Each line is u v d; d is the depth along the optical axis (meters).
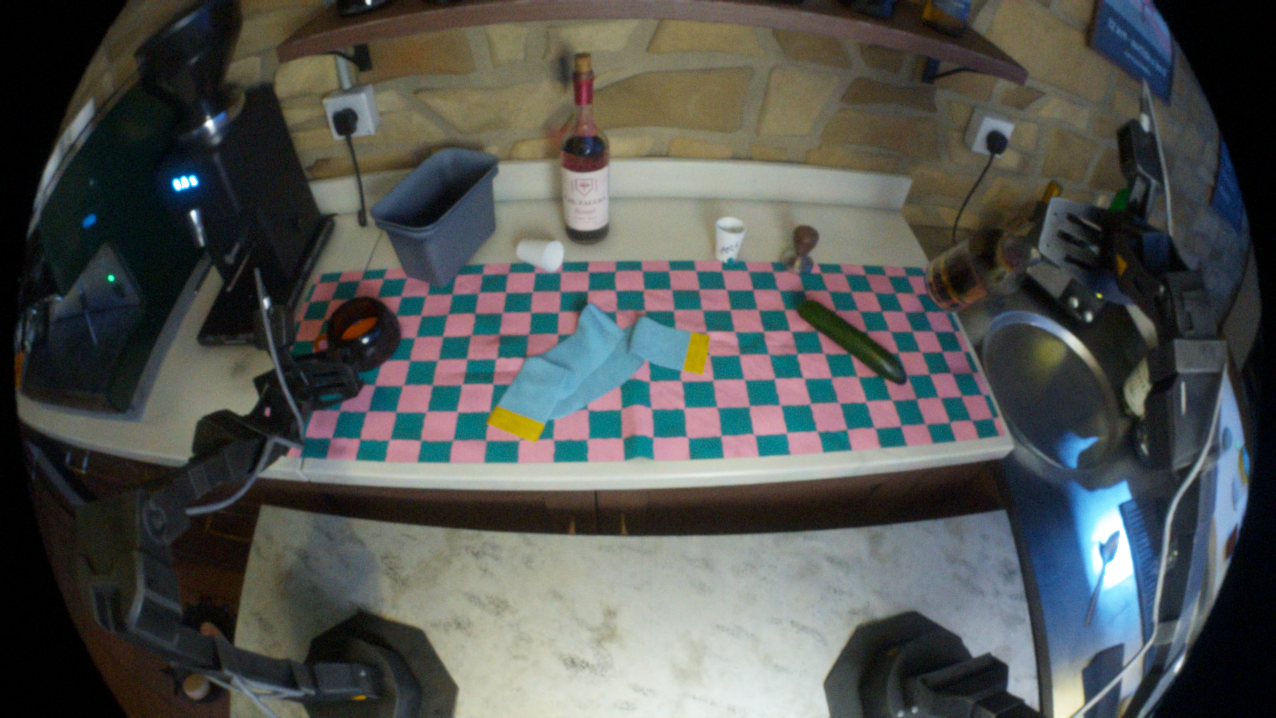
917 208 1.054
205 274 0.677
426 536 0.641
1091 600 0.562
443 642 0.559
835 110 0.883
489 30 0.738
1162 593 0.528
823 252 0.919
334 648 0.467
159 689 0.953
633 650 0.569
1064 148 0.883
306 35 0.492
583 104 0.718
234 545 0.996
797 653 0.567
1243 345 1.185
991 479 0.747
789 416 0.709
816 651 0.567
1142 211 0.246
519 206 0.967
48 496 1.211
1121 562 0.592
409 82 0.797
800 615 0.596
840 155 0.949
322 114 0.802
